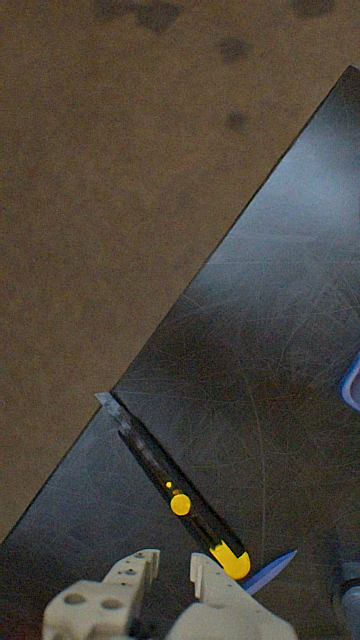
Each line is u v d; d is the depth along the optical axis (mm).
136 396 259
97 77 1309
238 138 1183
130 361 1156
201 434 248
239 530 236
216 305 257
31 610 253
